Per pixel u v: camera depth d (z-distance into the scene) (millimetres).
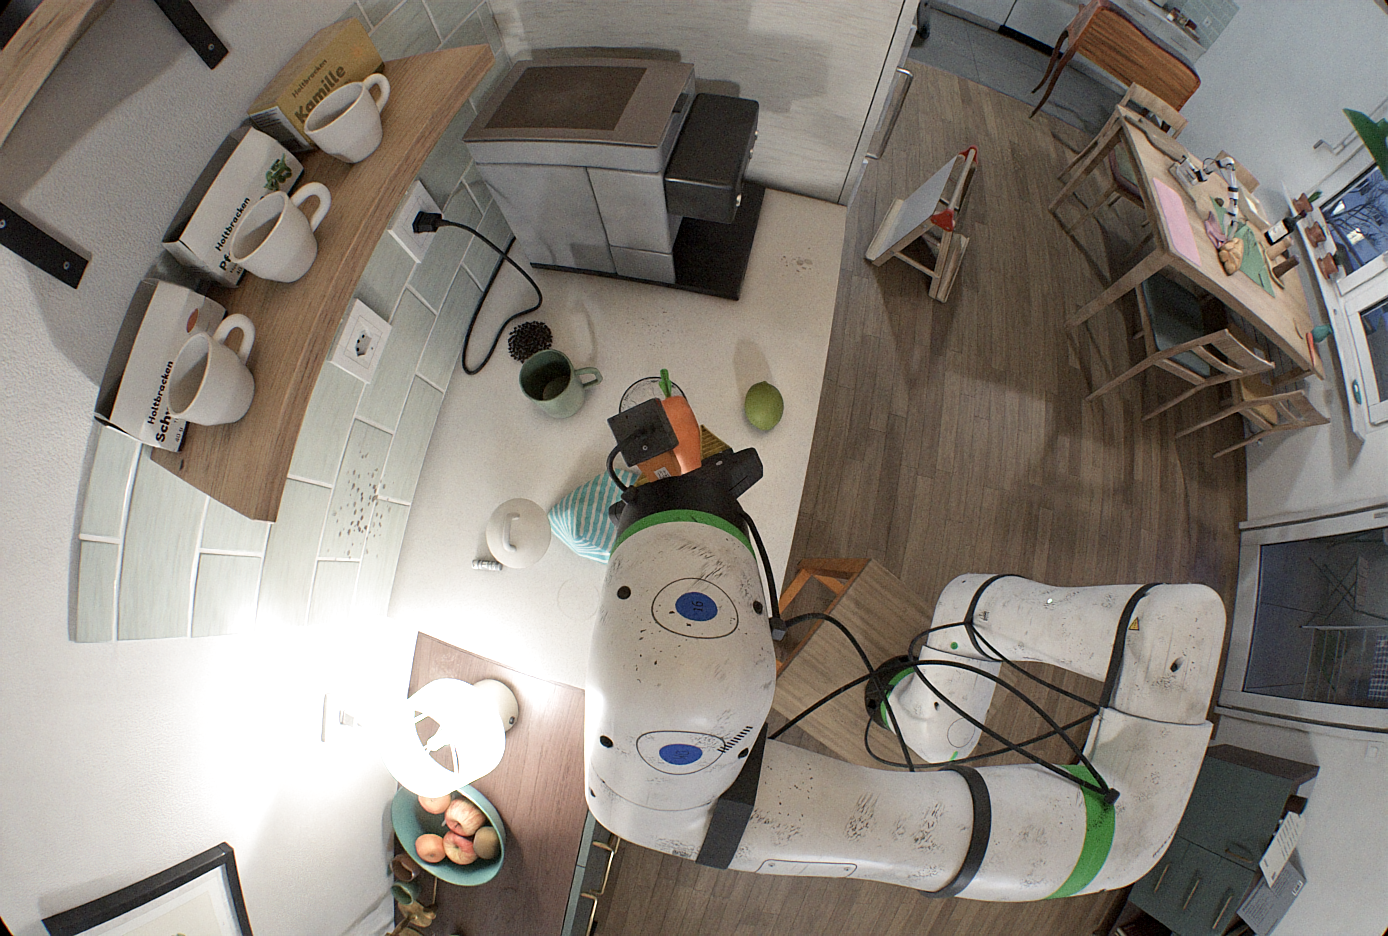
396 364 619
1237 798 812
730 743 211
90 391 179
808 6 448
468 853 651
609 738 229
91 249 144
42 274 102
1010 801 251
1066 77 2142
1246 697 1180
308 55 244
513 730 774
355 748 617
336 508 548
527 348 771
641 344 776
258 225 243
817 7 446
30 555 119
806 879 1359
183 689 290
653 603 233
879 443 1656
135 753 203
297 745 475
